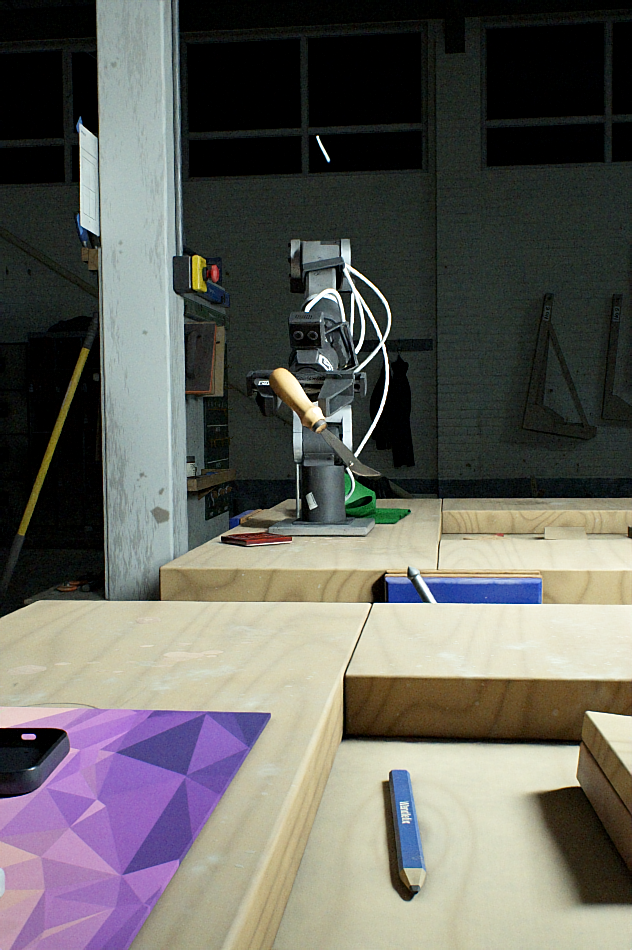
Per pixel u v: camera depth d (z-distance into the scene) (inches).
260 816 20.57
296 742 25.19
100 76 96.33
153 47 95.66
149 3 95.49
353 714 31.78
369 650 34.91
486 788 27.34
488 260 401.39
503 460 404.67
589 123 399.00
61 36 412.77
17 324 423.24
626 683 30.83
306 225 408.36
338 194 406.38
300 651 34.89
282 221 409.31
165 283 96.68
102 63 96.25
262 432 414.48
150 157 96.21
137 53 95.85
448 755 30.01
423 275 404.39
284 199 408.78
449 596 50.66
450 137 394.08
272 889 19.03
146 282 96.85
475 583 50.50
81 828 19.63
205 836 19.62
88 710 27.53
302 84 409.66
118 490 98.17
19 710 27.61
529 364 401.71
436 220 396.41
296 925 20.12
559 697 31.07
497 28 401.08
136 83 96.00
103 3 95.95
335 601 53.99
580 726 31.05
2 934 15.63
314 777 24.95
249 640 36.68
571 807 25.96
